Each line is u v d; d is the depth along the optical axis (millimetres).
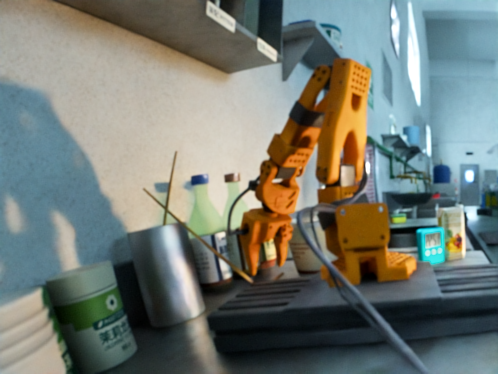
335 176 331
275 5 478
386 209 305
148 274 302
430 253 592
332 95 301
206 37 352
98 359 212
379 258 326
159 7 236
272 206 376
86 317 200
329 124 304
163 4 234
